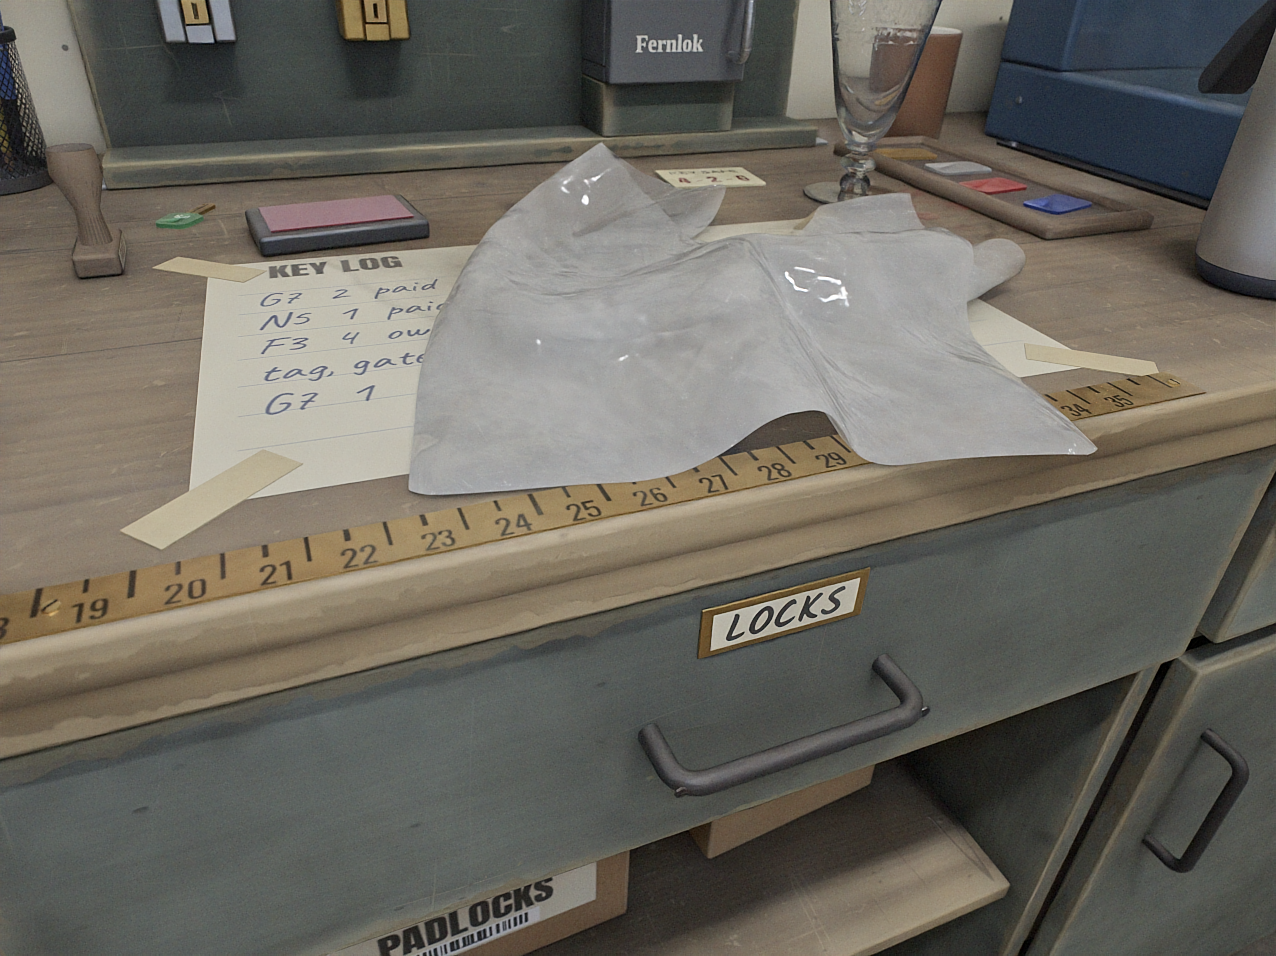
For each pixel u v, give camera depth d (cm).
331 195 62.2
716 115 75.6
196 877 31.9
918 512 35.8
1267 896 93.0
